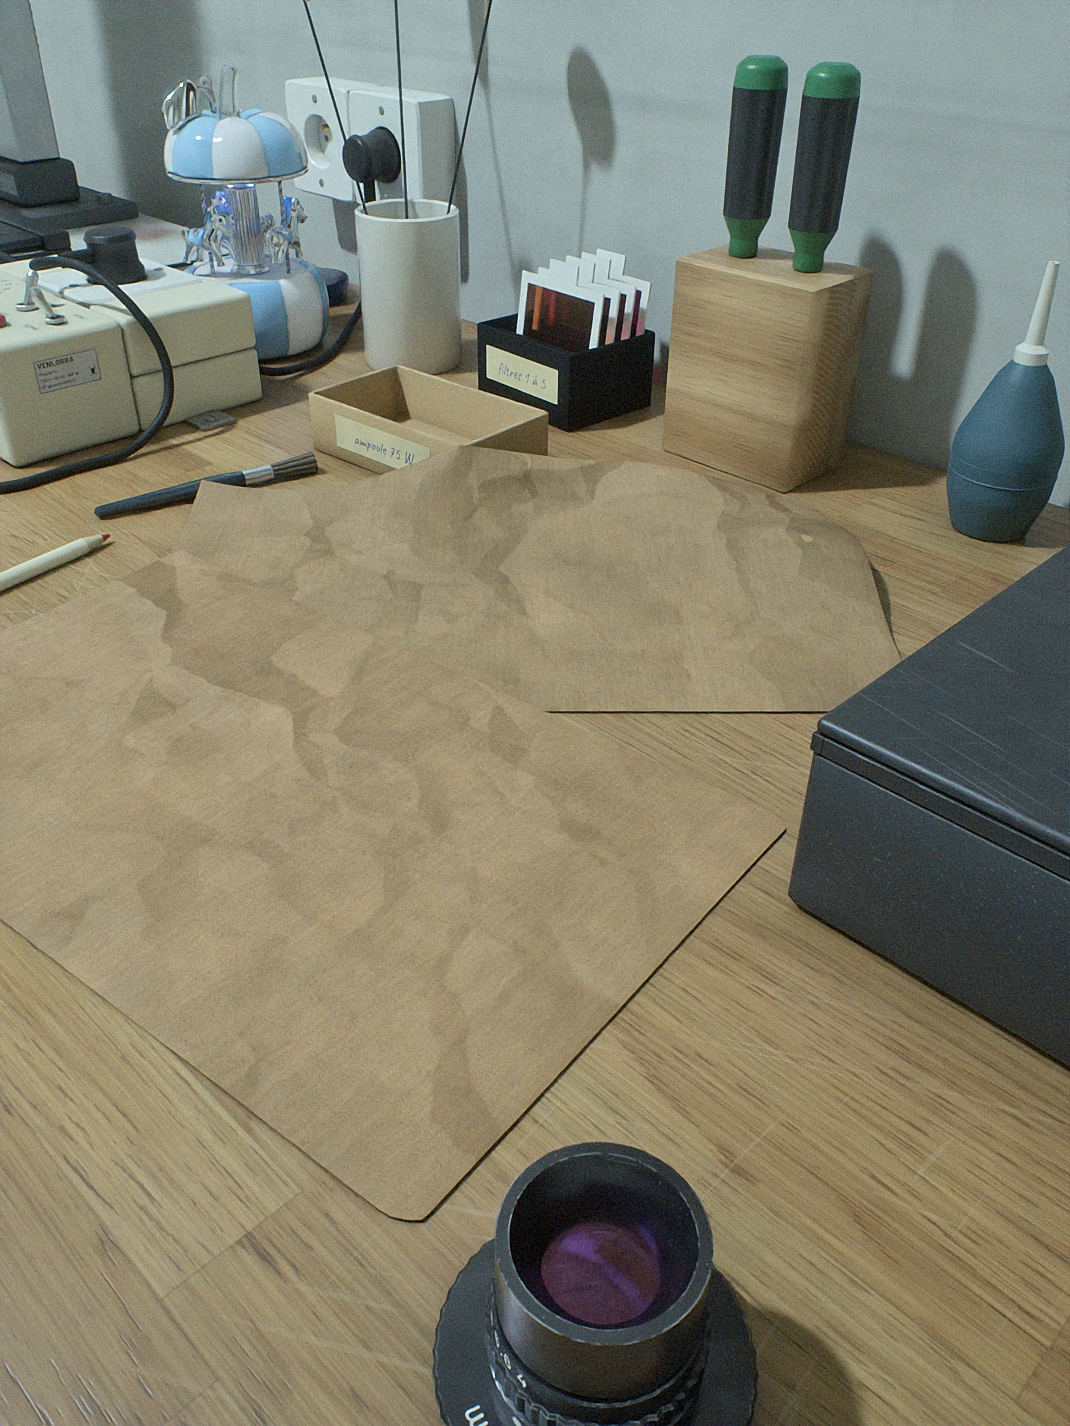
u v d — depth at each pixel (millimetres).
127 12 1141
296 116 967
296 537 628
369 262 811
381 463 694
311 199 1054
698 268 664
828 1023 359
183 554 605
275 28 997
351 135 890
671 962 379
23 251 963
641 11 744
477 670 521
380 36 914
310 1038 351
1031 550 627
